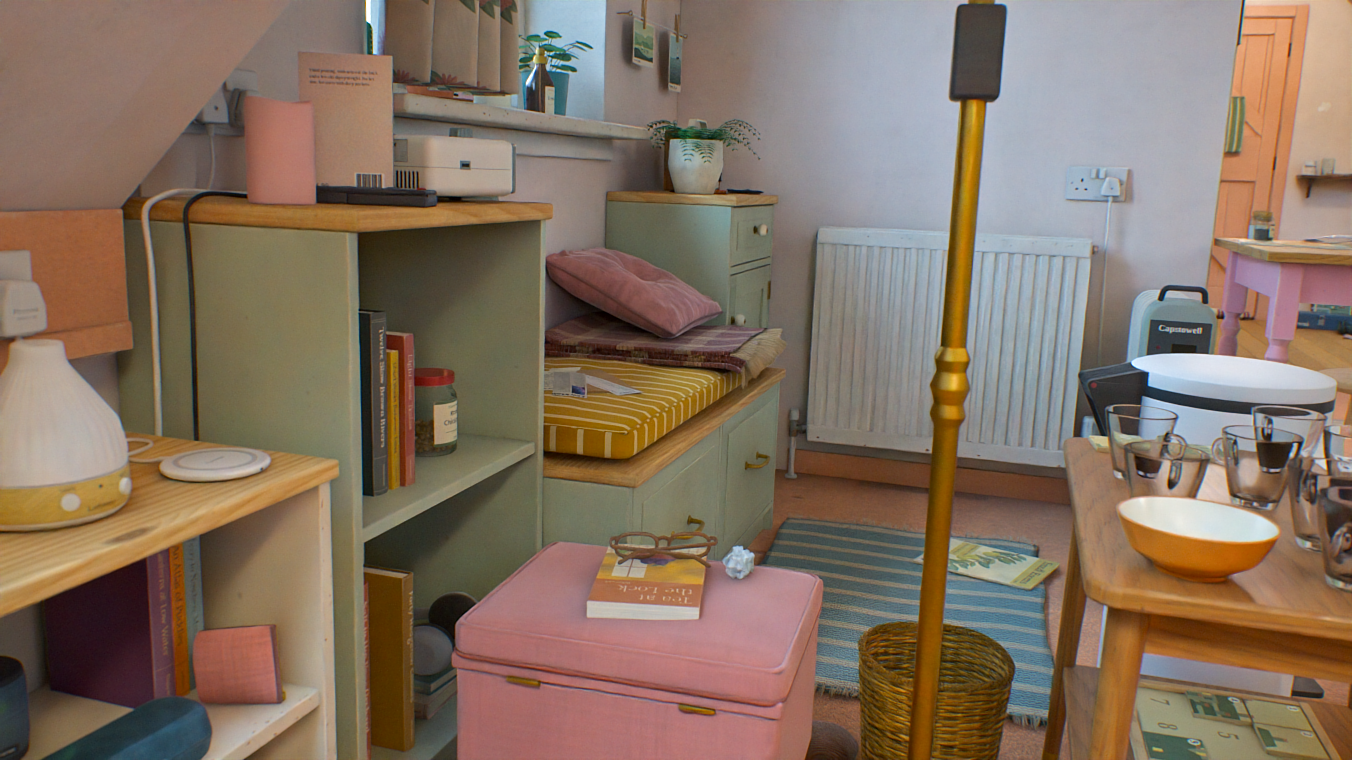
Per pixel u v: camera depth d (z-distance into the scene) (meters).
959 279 1.136
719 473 2.229
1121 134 2.884
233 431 1.286
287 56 1.574
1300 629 0.965
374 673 1.486
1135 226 2.910
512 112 2.030
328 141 1.411
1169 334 2.471
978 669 1.568
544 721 1.266
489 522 1.772
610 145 2.734
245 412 1.276
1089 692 1.544
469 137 1.556
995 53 1.086
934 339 3.024
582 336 2.408
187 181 1.411
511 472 1.744
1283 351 2.374
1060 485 3.070
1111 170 2.897
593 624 1.268
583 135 2.499
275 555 1.174
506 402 1.726
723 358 2.232
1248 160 7.568
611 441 1.721
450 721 1.580
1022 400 2.979
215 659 1.119
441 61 1.765
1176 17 2.799
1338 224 7.460
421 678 1.615
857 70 3.068
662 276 2.611
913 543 2.675
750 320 2.994
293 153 1.236
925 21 2.991
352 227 1.190
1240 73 7.515
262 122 1.221
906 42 3.015
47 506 0.892
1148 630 1.044
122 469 0.949
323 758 1.199
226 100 1.452
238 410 1.279
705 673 1.203
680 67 3.130
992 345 2.984
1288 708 1.489
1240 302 2.857
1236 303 2.860
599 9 2.673
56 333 1.161
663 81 3.116
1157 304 2.474
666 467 1.885
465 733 1.298
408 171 1.467
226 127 1.456
